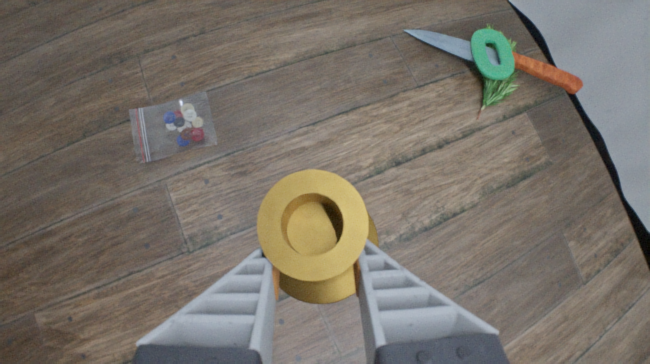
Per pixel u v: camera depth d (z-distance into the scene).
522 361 0.390
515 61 0.462
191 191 0.387
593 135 1.401
